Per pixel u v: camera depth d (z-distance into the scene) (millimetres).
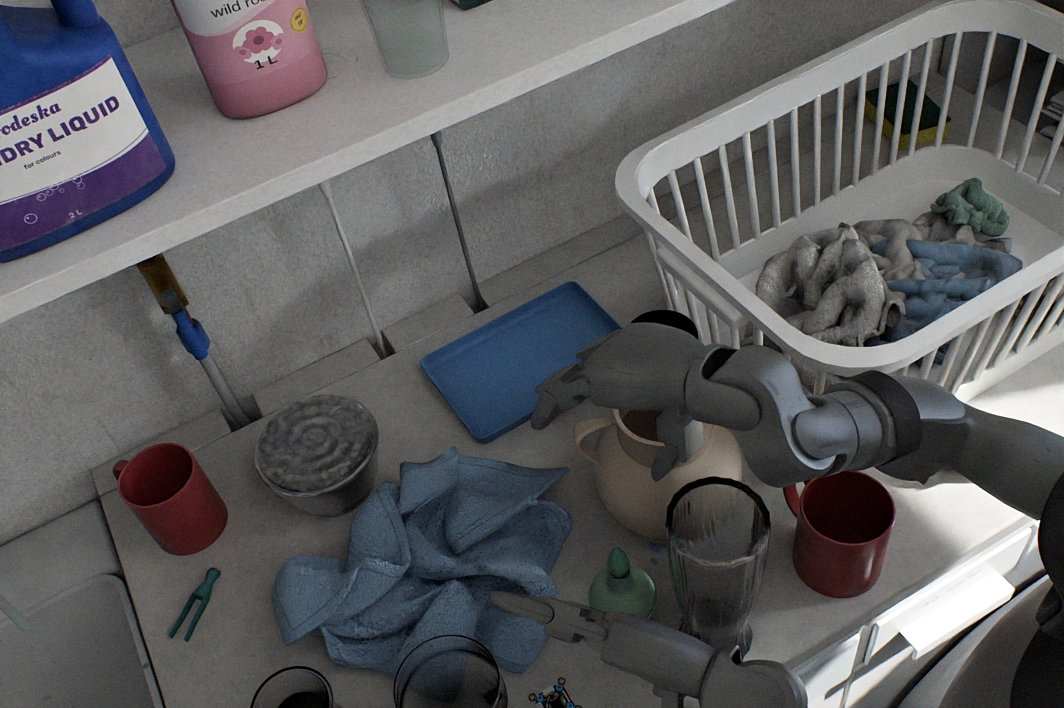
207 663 989
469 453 1111
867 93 1371
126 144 698
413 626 969
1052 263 865
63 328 1041
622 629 737
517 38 805
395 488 1018
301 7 747
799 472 696
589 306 1224
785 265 1083
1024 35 1130
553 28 807
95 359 1084
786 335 856
